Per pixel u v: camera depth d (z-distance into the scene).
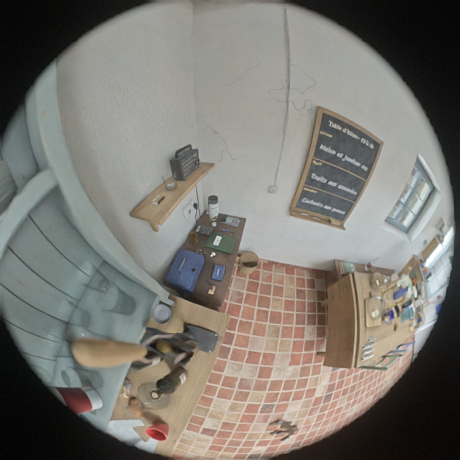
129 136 0.365
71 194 0.077
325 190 0.796
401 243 0.595
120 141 0.336
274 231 1.311
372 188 0.578
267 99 0.535
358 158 0.503
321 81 0.290
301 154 0.721
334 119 0.428
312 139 0.592
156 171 0.596
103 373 0.097
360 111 0.281
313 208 0.944
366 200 0.670
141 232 0.592
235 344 1.045
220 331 0.505
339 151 0.555
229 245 1.014
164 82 0.357
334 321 0.739
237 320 1.242
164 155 0.614
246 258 1.687
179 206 0.912
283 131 0.658
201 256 0.873
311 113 0.492
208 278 0.847
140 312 0.253
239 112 0.655
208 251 1.001
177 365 0.367
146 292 0.294
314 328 1.030
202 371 0.355
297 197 0.930
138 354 0.090
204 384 0.303
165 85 0.375
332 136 0.514
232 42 0.247
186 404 0.204
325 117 0.451
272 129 0.675
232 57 0.350
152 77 0.283
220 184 1.124
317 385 0.445
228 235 1.110
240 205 1.217
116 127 0.291
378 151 0.358
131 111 0.311
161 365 0.354
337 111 0.389
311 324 1.078
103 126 0.240
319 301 1.267
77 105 0.108
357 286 0.669
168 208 0.492
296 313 1.220
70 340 0.117
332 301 0.910
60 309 0.145
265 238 1.424
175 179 0.645
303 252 1.388
